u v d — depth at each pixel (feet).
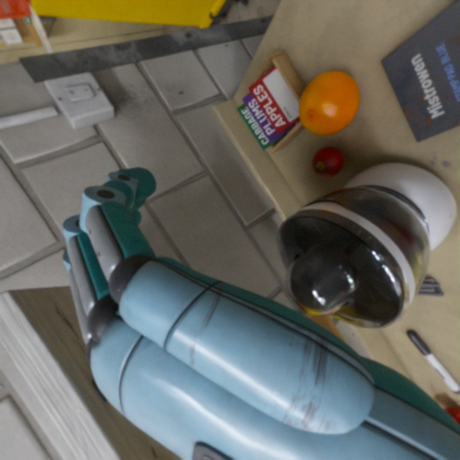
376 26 0.947
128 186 0.374
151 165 1.521
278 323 0.208
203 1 4.239
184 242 1.491
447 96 0.854
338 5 1.008
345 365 0.198
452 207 0.977
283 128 1.347
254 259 1.641
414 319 1.533
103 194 0.314
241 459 0.204
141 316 0.207
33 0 3.180
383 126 1.101
